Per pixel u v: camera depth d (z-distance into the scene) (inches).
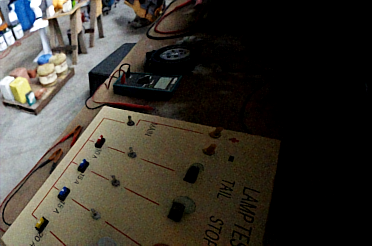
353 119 9.18
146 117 14.34
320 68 9.47
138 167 11.81
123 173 11.93
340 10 16.12
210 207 8.90
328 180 9.08
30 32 201.06
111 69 56.40
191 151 11.14
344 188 8.64
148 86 17.74
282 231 8.57
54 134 69.00
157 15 87.30
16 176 61.93
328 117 10.93
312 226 8.27
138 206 10.24
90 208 11.23
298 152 10.39
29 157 65.78
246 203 8.44
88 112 20.39
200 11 25.37
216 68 17.37
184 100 16.30
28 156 66.34
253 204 8.32
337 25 15.16
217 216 8.56
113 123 15.28
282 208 9.11
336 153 9.65
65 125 70.07
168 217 9.29
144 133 13.40
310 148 10.28
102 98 21.12
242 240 7.68
